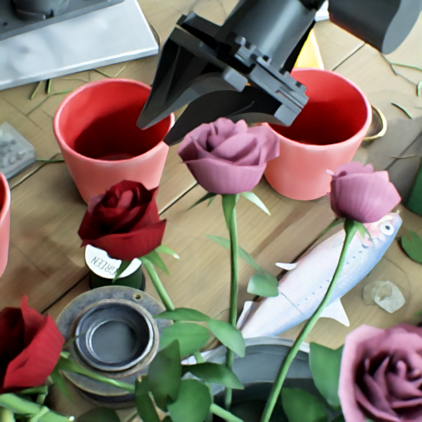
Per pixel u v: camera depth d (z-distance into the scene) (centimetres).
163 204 80.8
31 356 45.3
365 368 38.8
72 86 90.2
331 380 46.5
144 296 68.3
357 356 38.9
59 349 46.6
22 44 92.2
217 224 79.6
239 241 78.5
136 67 92.2
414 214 81.1
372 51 95.3
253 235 79.0
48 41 92.6
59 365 47.7
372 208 55.8
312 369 46.3
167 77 66.9
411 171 84.4
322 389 46.1
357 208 55.7
